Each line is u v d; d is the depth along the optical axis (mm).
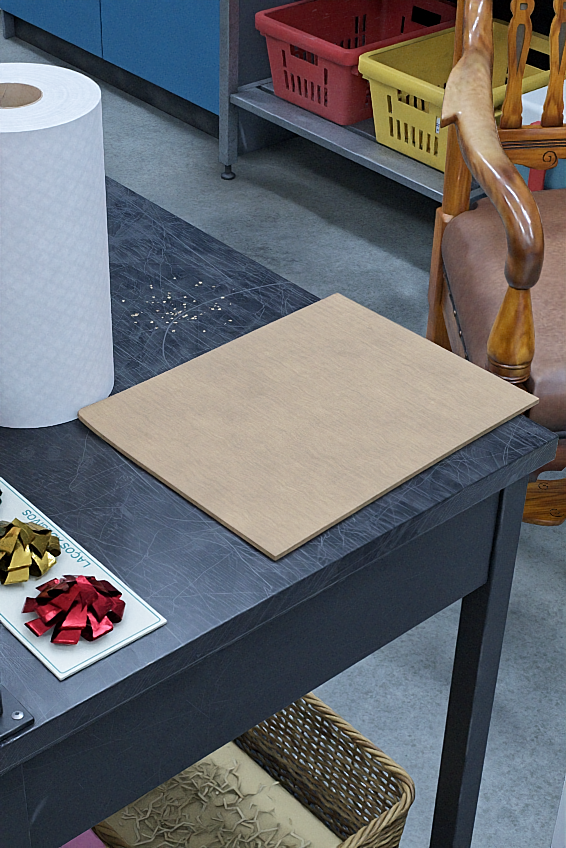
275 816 1410
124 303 1194
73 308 1001
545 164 1950
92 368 1042
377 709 1846
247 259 1264
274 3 3130
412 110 2731
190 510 965
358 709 1845
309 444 1026
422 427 1047
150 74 3370
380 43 2833
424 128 2728
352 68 2826
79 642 854
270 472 996
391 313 2691
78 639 846
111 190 1373
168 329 1161
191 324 1169
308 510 962
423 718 1835
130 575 909
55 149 929
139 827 1389
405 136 2855
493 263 1804
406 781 1308
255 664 947
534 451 1037
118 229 1306
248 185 3137
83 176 957
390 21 3181
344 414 1059
